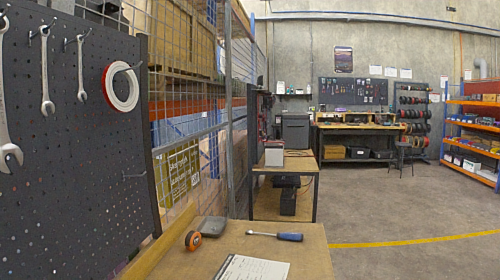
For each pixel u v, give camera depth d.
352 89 4.867
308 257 0.706
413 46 4.520
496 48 4.095
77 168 0.388
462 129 4.400
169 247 0.744
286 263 0.680
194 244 0.745
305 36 4.871
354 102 4.921
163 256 0.699
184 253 0.726
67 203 0.356
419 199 2.884
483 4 4.008
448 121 4.077
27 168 0.279
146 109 0.639
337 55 4.828
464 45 4.282
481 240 1.718
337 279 1.614
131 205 0.558
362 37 4.684
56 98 0.337
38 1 0.344
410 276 1.503
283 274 0.628
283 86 4.912
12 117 0.254
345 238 2.188
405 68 4.627
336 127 4.349
